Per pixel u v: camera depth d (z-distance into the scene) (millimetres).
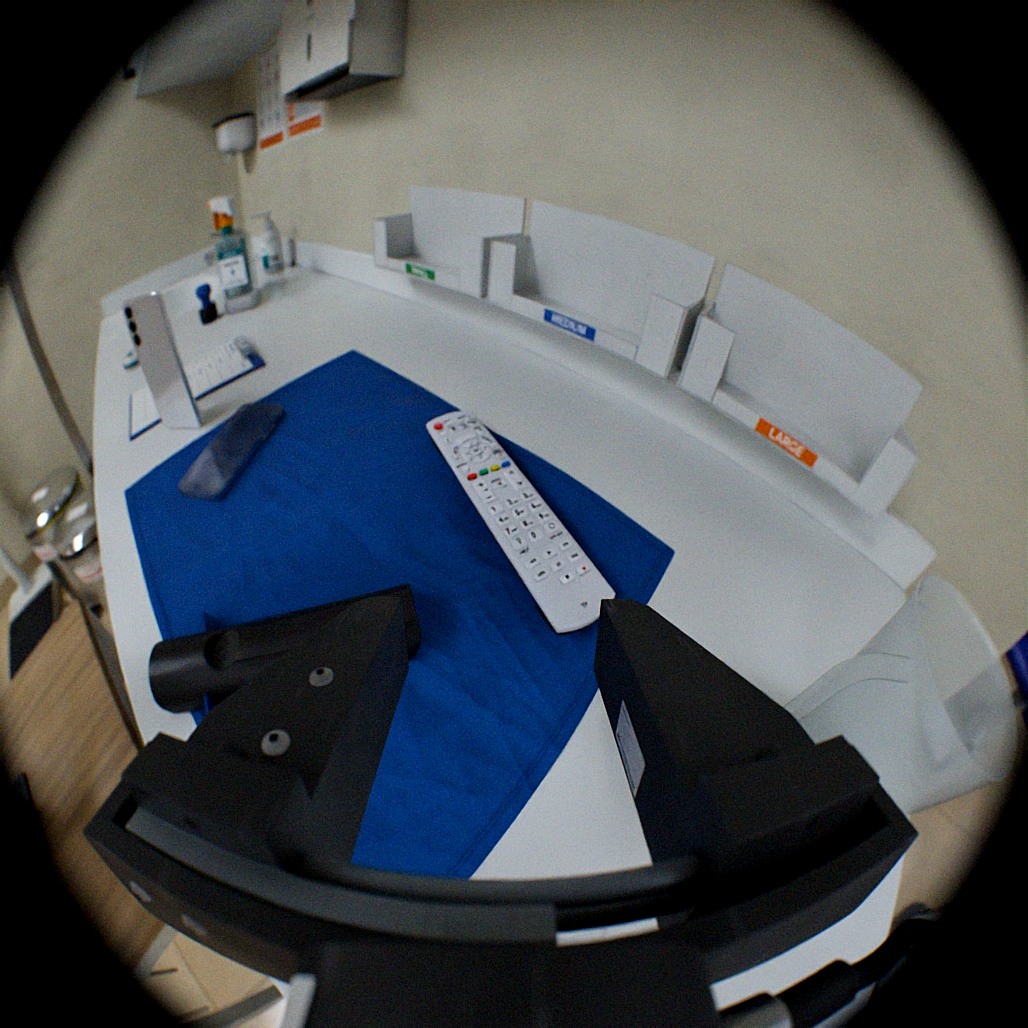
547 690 235
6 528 735
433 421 363
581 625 241
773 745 52
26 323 453
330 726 66
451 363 499
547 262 463
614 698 100
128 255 687
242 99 649
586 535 325
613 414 457
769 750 52
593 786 199
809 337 304
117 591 224
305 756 58
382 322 581
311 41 328
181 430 368
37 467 846
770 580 312
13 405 656
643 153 316
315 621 218
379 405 420
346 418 399
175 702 176
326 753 60
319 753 59
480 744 210
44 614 779
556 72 307
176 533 273
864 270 233
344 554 285
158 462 329
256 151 736
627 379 469
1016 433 160
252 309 630
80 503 729
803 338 309
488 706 225
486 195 458
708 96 239
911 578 304
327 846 52
